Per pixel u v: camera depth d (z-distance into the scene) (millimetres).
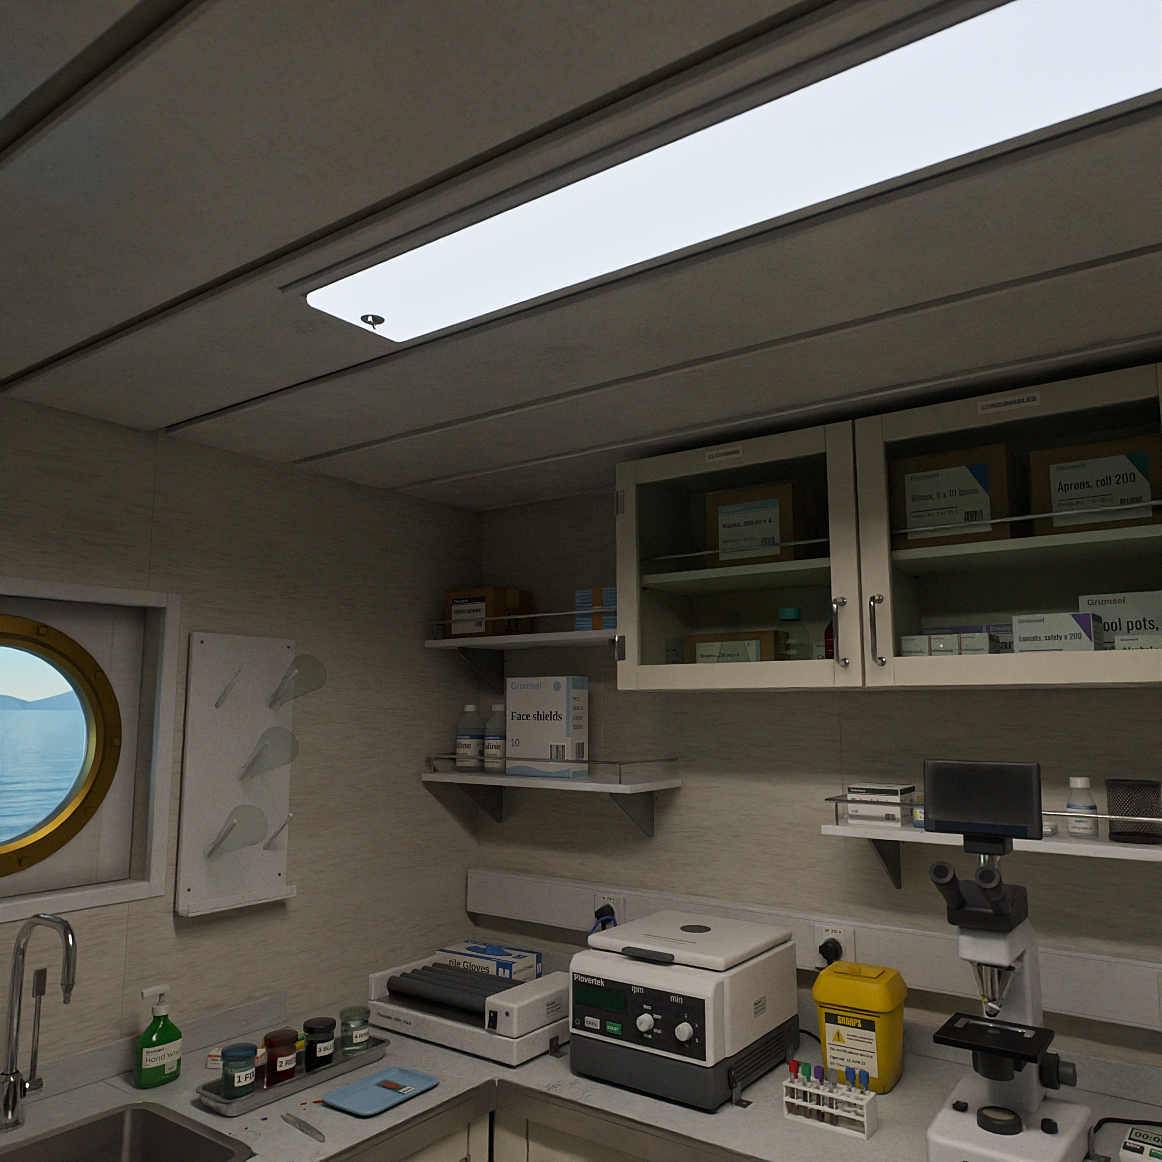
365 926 2211
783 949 1777
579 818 2350
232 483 2017
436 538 2508
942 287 1231
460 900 2472
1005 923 1326
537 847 2419
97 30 762
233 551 2006
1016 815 1372
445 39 773
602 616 2127
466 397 1665
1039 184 989
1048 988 1648
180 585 1901
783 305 1286
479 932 2504
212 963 1891
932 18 739
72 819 1769
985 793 1404
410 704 2384
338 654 2211
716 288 1233
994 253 1139
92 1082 1663
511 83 828
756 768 2081
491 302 1224
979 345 1429
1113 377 1454
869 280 1211
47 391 1631
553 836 2392
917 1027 1800
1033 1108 1399
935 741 1859
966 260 1157
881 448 1662
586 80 824
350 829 2198
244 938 1953
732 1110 1549
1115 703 1682
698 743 2173
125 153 931
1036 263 1165
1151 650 1385
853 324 1369
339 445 1969
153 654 1890
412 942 2325
